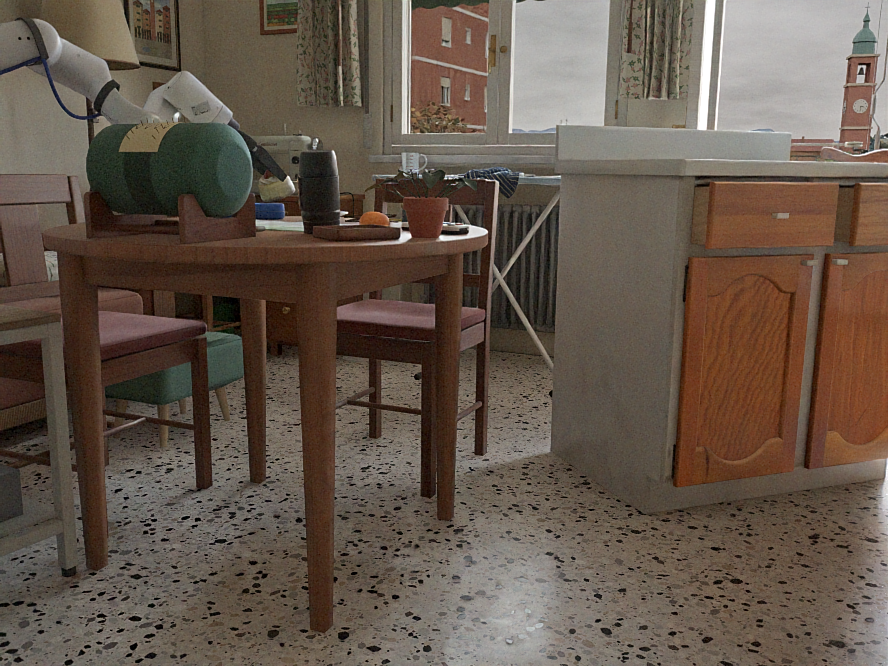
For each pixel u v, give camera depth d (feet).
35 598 5.716
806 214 6.636
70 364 5.846
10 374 6.693
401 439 9.192
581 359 8.145
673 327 6.725
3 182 7.136
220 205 4.927
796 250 7.005
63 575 6.008
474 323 8.121
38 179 7.452
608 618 5.557
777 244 6.590
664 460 6.937
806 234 6.672
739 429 7.094
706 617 5.586
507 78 12.560
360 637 5.293
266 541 6.636
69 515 5.946
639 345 7.193
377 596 5.804
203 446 7.604
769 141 9.108
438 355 6.821
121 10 11.414
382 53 13.314
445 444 6.944
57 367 5.739
